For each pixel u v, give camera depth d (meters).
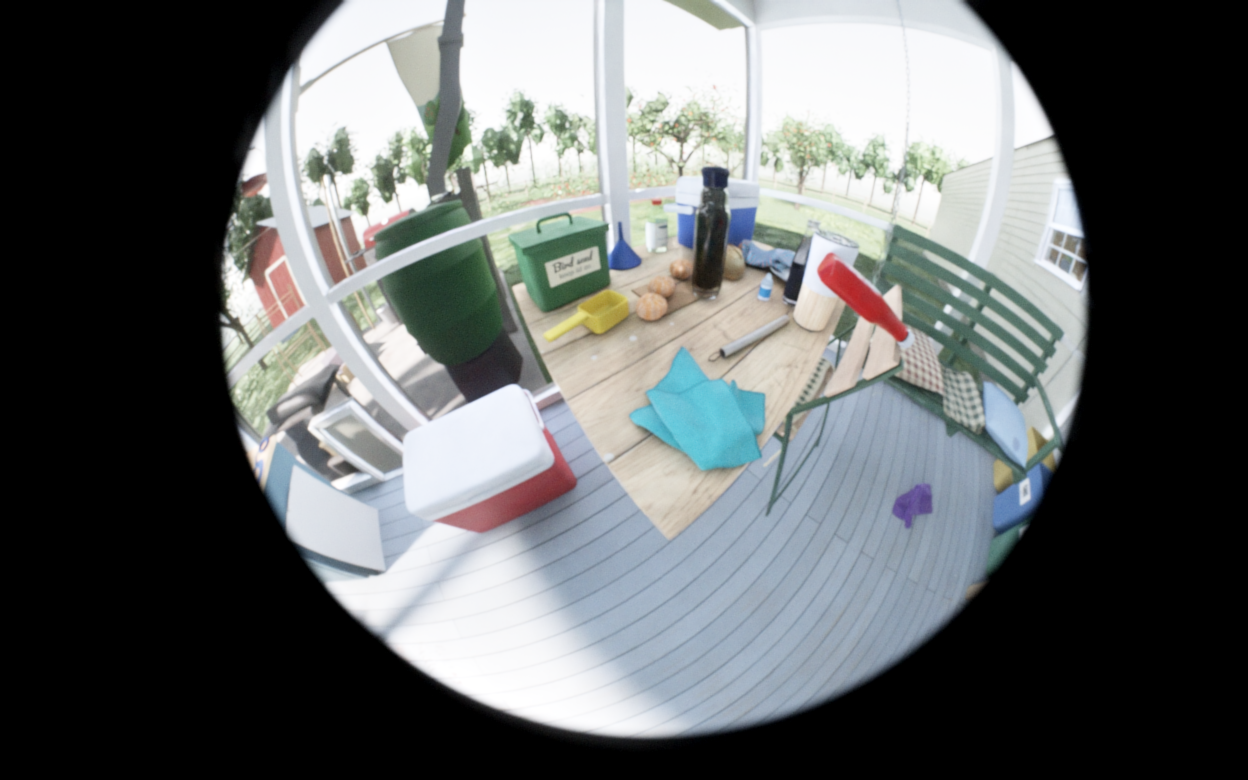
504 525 0.516
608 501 0.668
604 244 0.500
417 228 0.530
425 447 0.424
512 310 1.742
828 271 0.253
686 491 0.192
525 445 0.514
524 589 0.322
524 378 1.163
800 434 0.849
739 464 0.207
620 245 0.634
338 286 0.269
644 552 0.506
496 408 0.602
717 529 0.569
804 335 0.391
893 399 0.871
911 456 0.561
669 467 0.217
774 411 0.267
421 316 0.623
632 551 0.508
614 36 0.459
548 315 0.461
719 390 0.282
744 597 0.329
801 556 0.409
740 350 0.369
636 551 0.509
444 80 0.306
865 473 0.600
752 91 0.994
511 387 0.679
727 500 0.657
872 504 0.472
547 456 0.529
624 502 0.668
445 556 0.314
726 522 0.584
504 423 0.562
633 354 0.368
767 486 0.679
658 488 0.196
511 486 0.463
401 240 0.493
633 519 0.613
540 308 0.462
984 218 0.313
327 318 0.246
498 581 0.317
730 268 0.551
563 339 0.397
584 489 0.702
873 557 0.282
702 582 0.401
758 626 0.220
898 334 0.228
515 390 0.671
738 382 0.314
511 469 0.449
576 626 0.244
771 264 0.587
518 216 0.621
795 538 0.475
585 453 0.836
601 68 0.525
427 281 0.597
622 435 0.251
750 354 0.360
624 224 0.884
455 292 0.708
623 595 0.366
